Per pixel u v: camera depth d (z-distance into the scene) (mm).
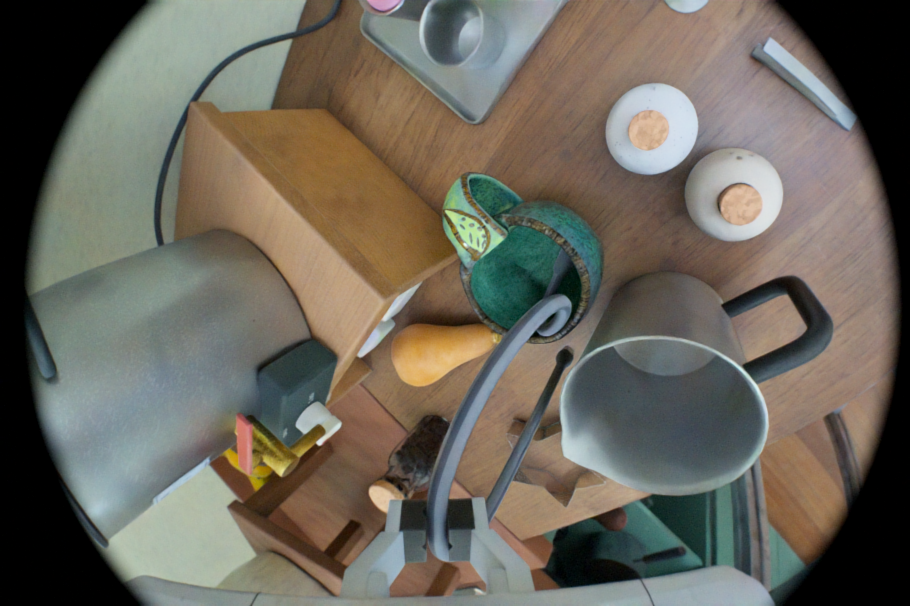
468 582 656
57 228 304
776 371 176
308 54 369
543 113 294
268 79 392
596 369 302
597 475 383
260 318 268
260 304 270
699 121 247
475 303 278
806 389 278
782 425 298
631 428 279
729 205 192
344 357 301
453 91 317
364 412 578
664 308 229
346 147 360
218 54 323
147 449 200
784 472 1177
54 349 170
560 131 294
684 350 313
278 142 307
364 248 285
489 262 312
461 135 332
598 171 293
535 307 159
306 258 274
